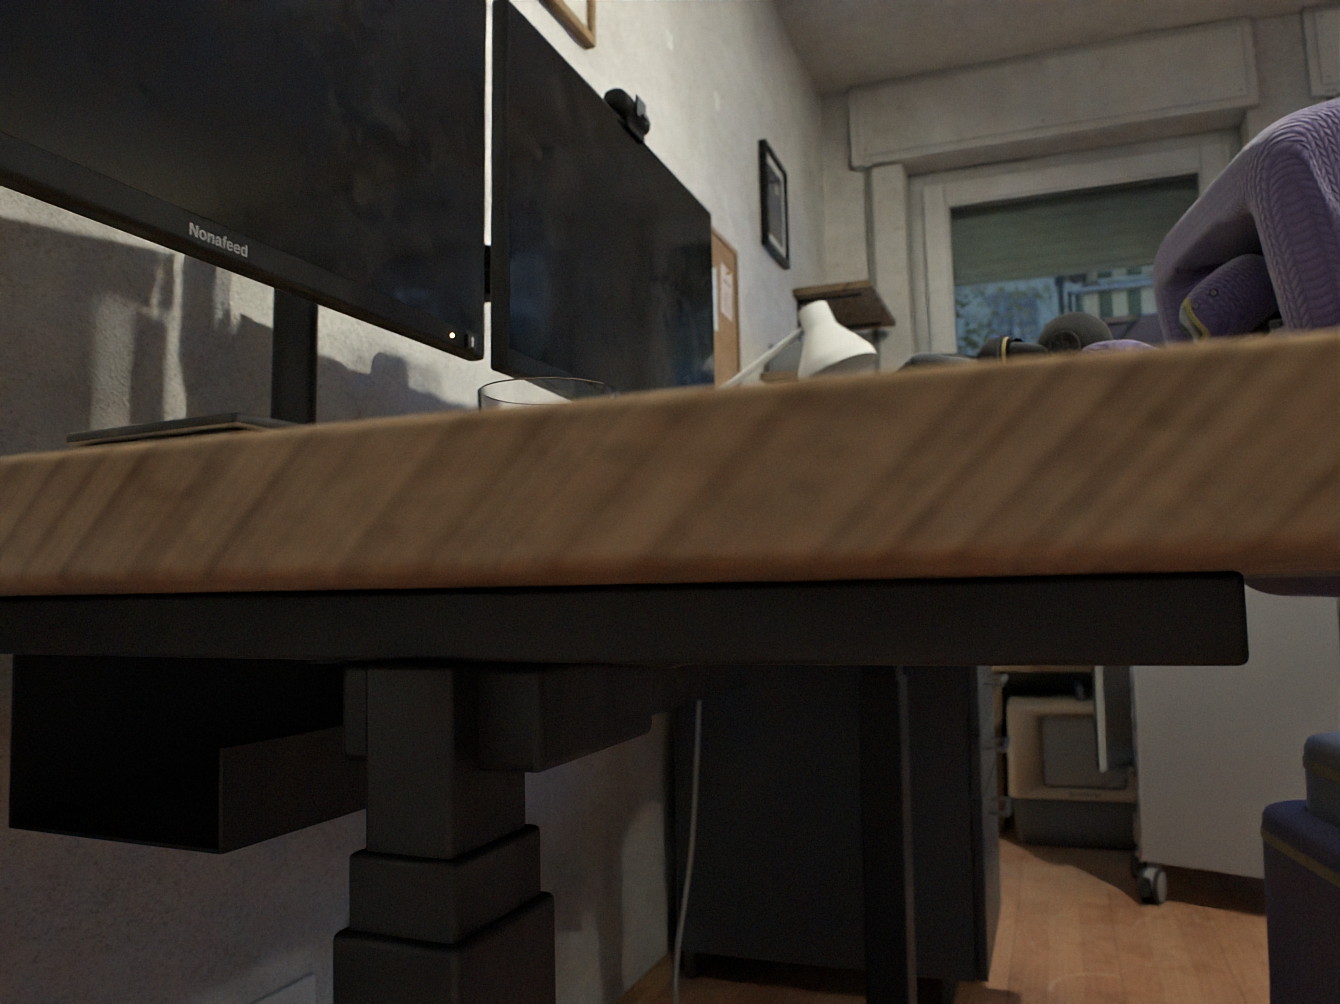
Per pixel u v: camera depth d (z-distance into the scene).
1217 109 3.103
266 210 0.558
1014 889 2.291
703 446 0.134
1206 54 3.120
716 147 2.379
